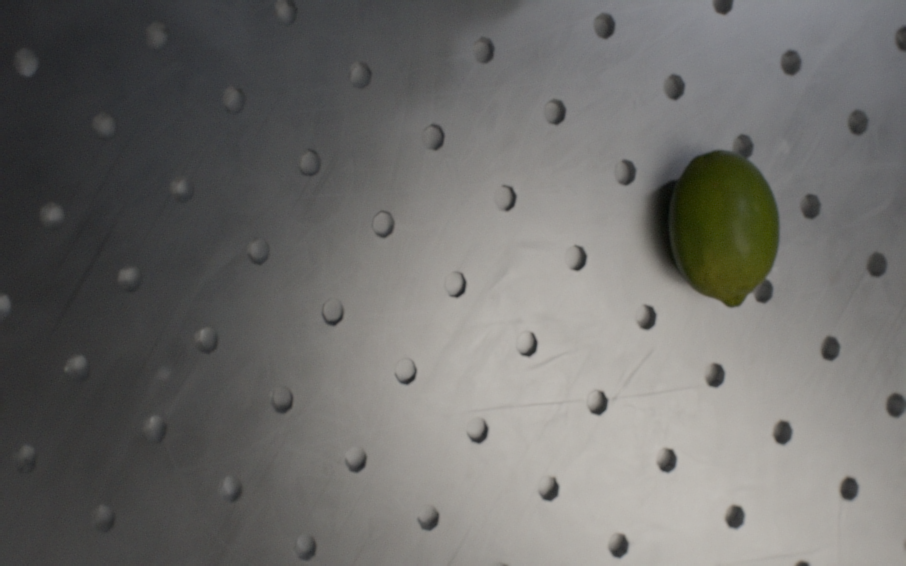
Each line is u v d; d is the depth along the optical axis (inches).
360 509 17.35
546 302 17.55
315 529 17.29
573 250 18.05
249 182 17.02
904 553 18.29
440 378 17.41
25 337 16.75
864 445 18.16
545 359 17.58
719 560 17.97
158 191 16.89
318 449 17.25
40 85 16.66
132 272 17.34
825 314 18.03
